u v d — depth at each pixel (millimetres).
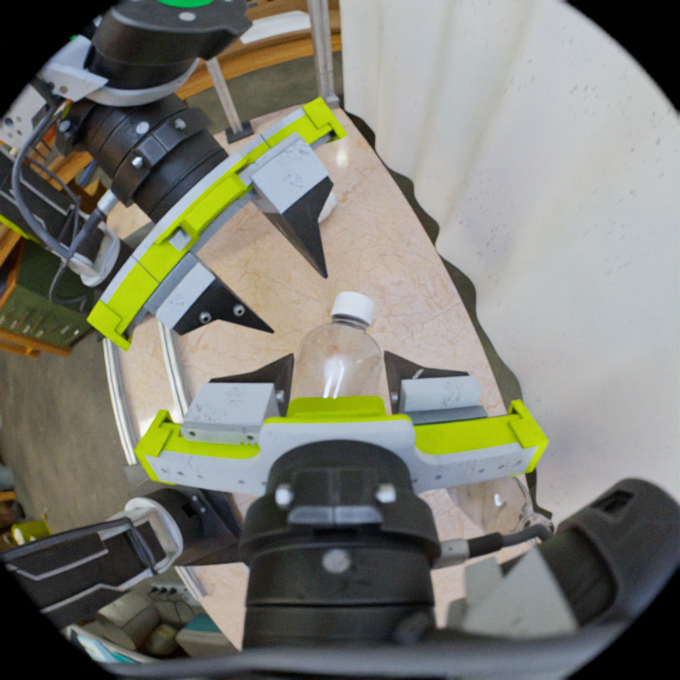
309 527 60
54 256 807
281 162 136
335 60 1594
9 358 1198
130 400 400
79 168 415
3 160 78
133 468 351
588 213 148
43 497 974
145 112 80
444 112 257
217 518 322
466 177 277
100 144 79
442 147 307
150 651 526
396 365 163
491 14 93
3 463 1006
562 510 270
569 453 253
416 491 112
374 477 69
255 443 117
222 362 407
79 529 126
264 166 132
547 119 138
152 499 274
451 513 351
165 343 396
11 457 1025
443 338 402
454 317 408
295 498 63
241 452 112
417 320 409
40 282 702
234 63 402
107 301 124
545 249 220
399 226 440
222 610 318
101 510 985
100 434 1073
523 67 110
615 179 107
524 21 70
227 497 345
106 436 1070
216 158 116
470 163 267
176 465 106
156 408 396
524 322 302
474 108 217
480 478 111
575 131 123
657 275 105
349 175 465
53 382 1138
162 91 70
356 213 447
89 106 58
